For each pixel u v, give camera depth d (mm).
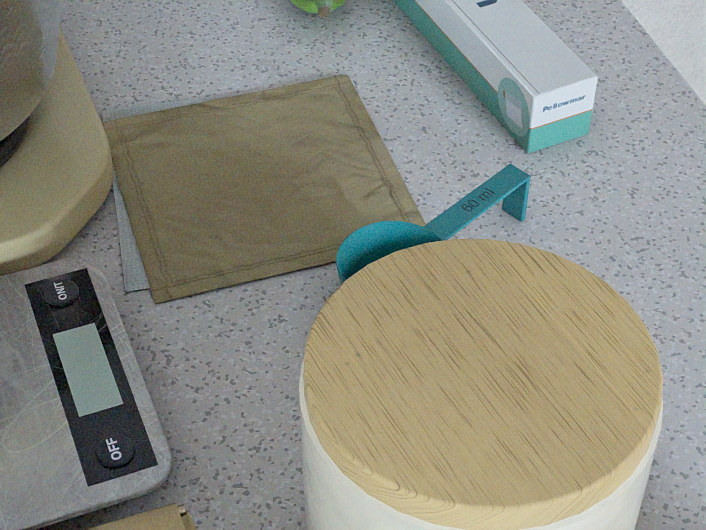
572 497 457
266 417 688
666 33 1711
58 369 679
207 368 711
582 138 843
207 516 645
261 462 668
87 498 625
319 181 811
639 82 883
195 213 792
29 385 673
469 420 478
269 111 859
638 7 1646
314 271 761
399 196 802
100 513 647
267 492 655
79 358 684
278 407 692
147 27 927
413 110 863
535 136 824
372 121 852
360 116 855
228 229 782
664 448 674
